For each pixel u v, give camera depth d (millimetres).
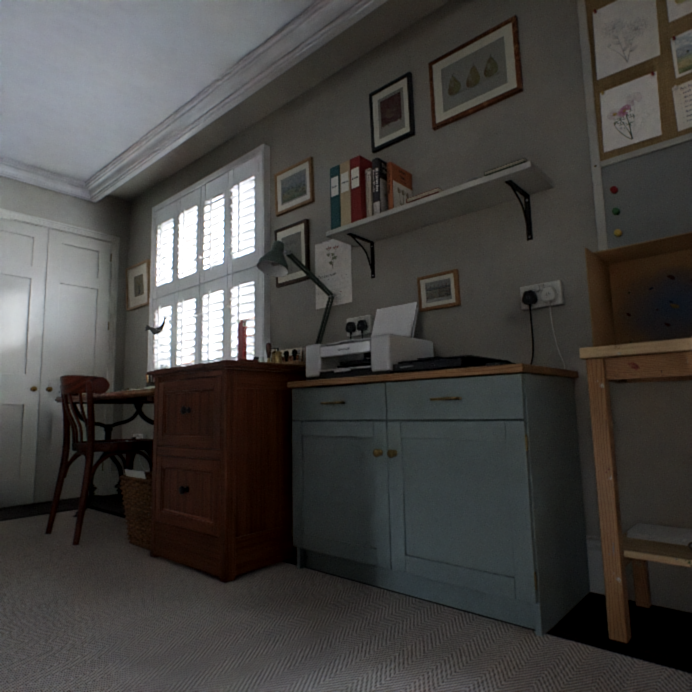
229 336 3021
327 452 1838
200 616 1475
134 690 1086
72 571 1930
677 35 1590
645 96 1636
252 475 1900
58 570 1946
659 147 1591
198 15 2252
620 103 1685
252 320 2880
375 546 1660
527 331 1849
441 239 2130
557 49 1860
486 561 1402
